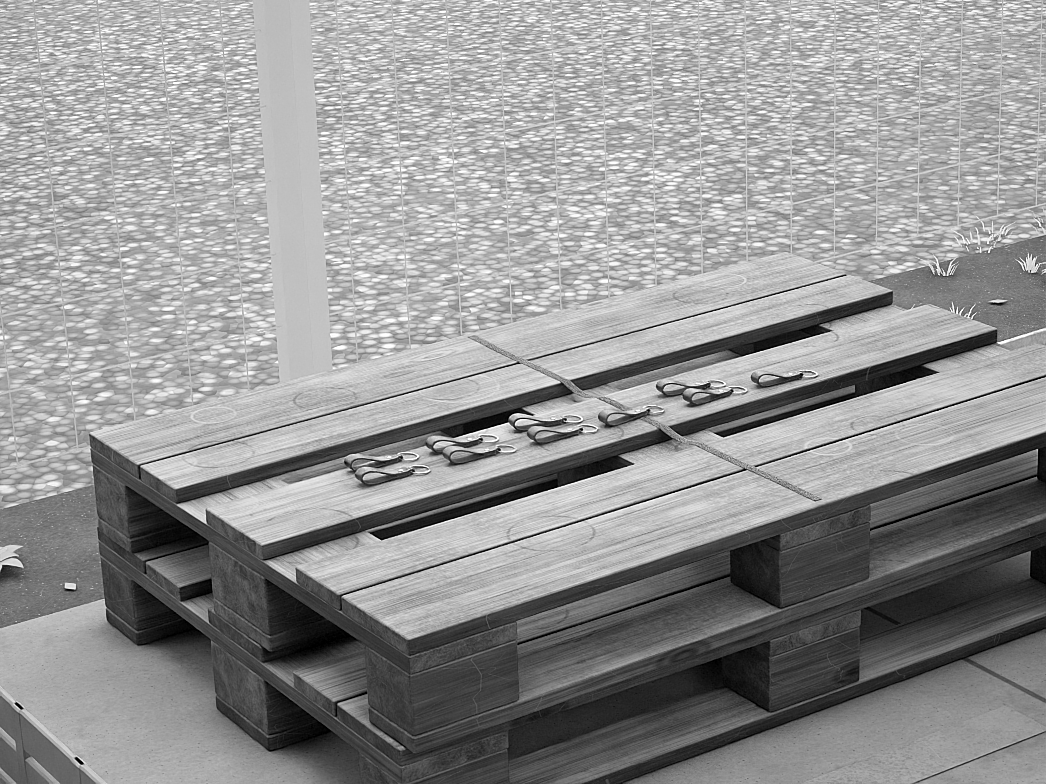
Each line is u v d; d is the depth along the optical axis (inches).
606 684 123.97
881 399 141.45
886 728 131.33
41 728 103.55
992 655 138.28
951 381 143.56
